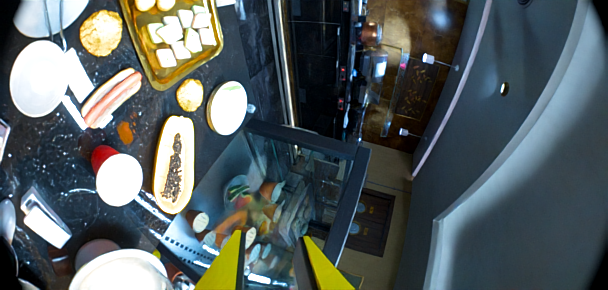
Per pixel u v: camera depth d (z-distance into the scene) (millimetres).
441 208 1875
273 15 1950
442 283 1450
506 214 955
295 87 2911
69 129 153
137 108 279
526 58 718
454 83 2172
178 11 276
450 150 2065
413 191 3228
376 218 3111
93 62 168
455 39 2034
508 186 1030
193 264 817
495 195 1183
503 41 995
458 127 1942
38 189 96
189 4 299
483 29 1373
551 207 511
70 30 107
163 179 327
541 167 685
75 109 158
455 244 1573
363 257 2646
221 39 413
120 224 265
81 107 168
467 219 1532
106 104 194
